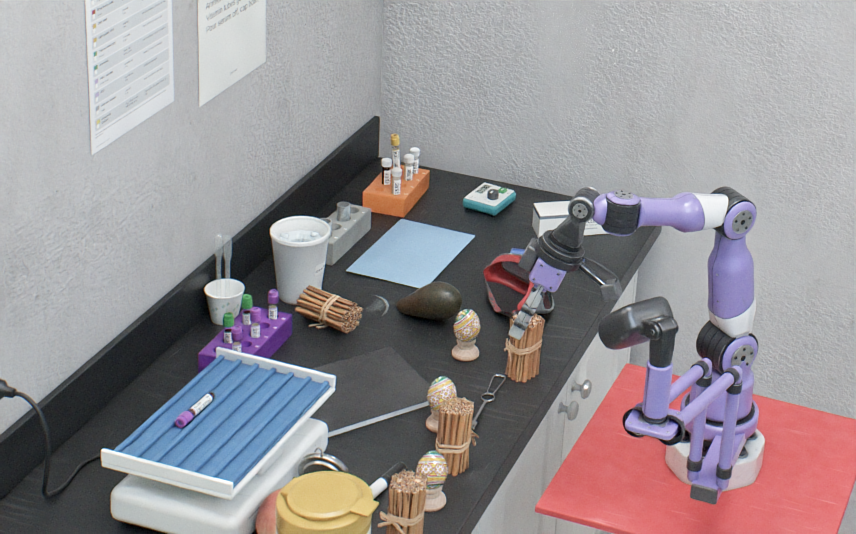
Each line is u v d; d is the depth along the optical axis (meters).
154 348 2.705
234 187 2.894
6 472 2.376
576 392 3.074
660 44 3.237
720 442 2.548
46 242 2.381
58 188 2.383
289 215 3.095
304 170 3.155
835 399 3.403
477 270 3.061
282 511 2.145
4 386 2.282
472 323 2.761
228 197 2.880
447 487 2.473
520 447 2.615
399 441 2.566
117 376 2.611
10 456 2.377
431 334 2.850
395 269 3.029
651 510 2.528
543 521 3.020
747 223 2.456
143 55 2.529
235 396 2.442
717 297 2.509
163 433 2.343
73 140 2.396
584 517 2.499
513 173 3.424
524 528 2.898
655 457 2.650
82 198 2.446
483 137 3.413
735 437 2.563
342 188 3.307
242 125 2.879
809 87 3.185
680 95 3.263
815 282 3.324
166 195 2.676
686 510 2.535
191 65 2.674
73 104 2.379
